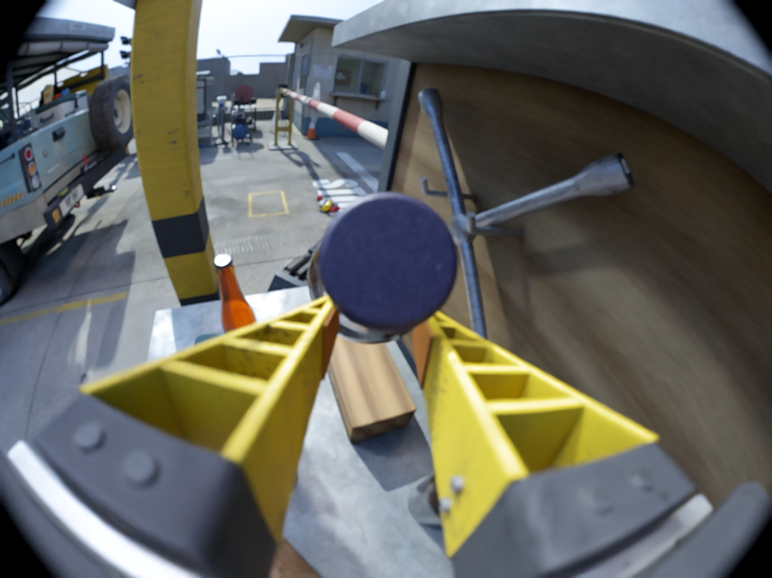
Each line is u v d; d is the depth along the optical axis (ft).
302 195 9.445
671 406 0.427
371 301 0.203
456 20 0.370
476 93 0.893
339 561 0.791
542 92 0.650
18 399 1.550
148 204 1.392
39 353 2.472
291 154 13.474
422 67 1.136
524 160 0.794
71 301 3.722
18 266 2.733
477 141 0.962
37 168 2.210
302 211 8.490
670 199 0.408
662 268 0.459
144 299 4.531
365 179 11.740
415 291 0.207
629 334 0.560
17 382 1.725
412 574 0.779
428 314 0.208
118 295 4.370
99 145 4.332
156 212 1.459
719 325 0.319
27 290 3.192
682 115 0.256
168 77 0.963
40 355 2.463
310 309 0.257
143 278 4.952
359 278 0.202
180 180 1.428
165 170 1.328
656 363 0.483
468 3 0.304
